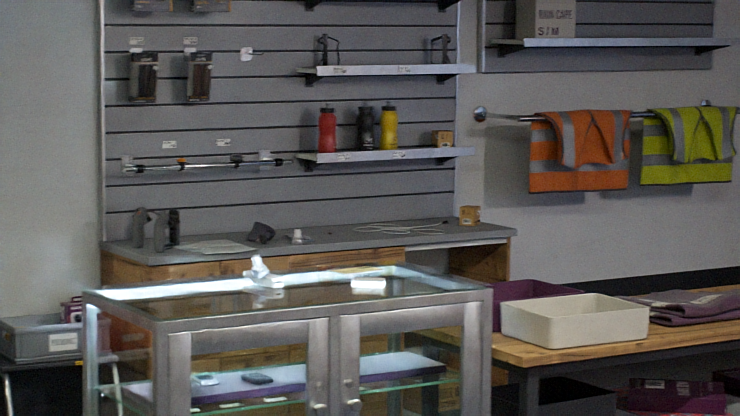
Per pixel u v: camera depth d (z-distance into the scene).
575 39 6.827
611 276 7.438
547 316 4.563
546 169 6.822
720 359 7.854
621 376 7.537
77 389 6.131
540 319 4.590
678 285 7.659
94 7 5.997
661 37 7.390
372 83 6.618
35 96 5.917
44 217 5.987
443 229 6.501
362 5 6.552
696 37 7.500
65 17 5.943
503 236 6.509
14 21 5.845
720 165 7.333
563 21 6.859
